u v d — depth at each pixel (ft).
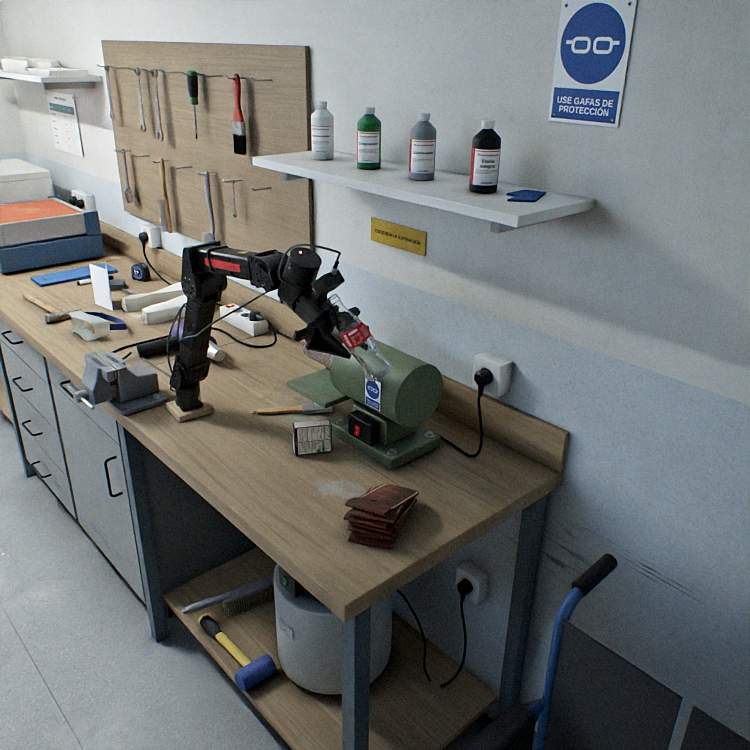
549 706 4.208
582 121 4.308
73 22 9.407
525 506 4.952
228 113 7.113
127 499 6.927
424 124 4.717
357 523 4.365
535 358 5.102
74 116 10.199
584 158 4.378
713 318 4.048
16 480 10.096
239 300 7.979
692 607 4.686
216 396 6.155
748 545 4.269
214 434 5.565
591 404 4.845
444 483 4.999
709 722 3.378
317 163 5.456
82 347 7.074
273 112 6.545
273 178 6.836
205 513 7.615
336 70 5.838
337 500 4.794
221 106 7.173
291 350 7.091
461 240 5.322
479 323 5.417
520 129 4.667
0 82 11.692
